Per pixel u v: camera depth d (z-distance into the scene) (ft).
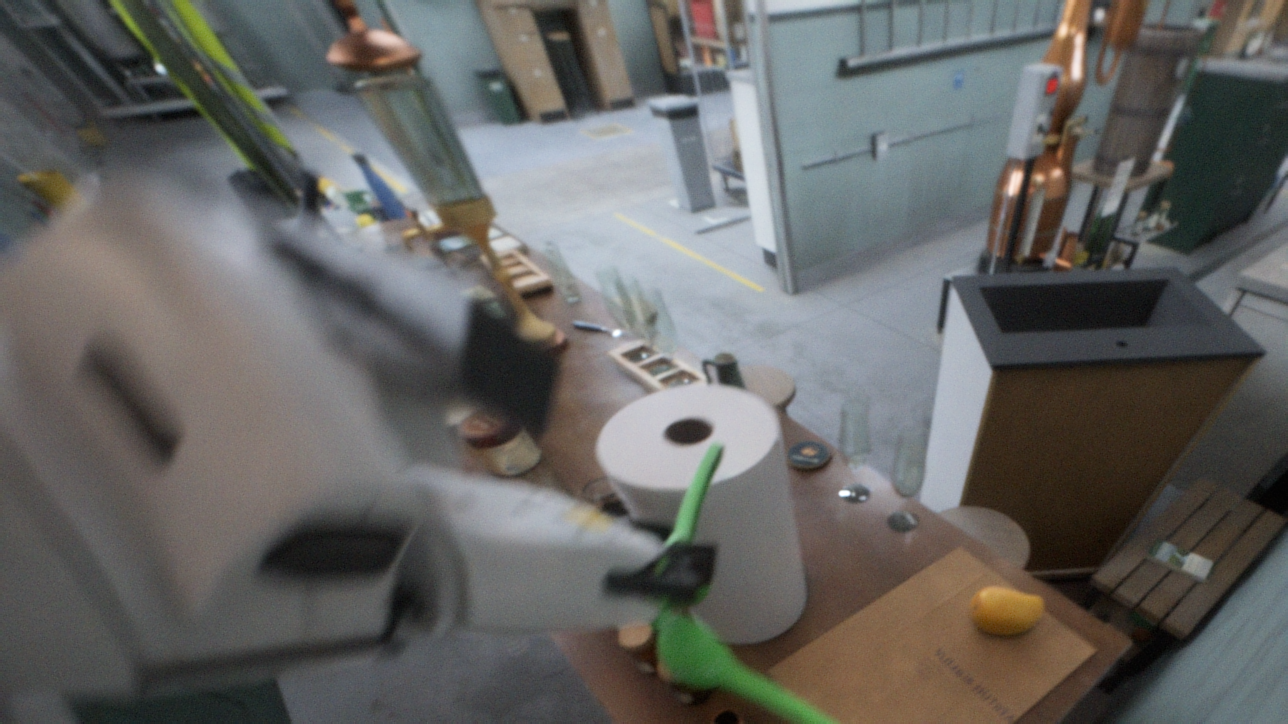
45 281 0.261
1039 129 6.389
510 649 5.749
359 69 2.131
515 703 5.365
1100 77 7.349
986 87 10.671
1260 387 4.852
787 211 9.532
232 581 0.318
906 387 8.794
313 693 5.434
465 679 5.529
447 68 17.411
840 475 2.574
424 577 0.490
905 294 10.836
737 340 9.724
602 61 18.669
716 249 12.214
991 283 4.220
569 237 12.646
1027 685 1.873
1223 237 12.620
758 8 7.312
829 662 1.930
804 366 9.187
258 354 0.272
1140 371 3.701
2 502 0.257
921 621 2.038
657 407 1.432
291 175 7.339
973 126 11.089
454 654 5.711
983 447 4.211
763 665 1.940
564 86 19.571
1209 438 5.470
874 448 7.828
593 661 1.951
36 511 0.266
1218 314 3.907
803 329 9.968
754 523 1.440
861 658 1.940
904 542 2.308
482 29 17.369
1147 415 4.066
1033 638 1.991
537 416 0.429
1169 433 4.255
